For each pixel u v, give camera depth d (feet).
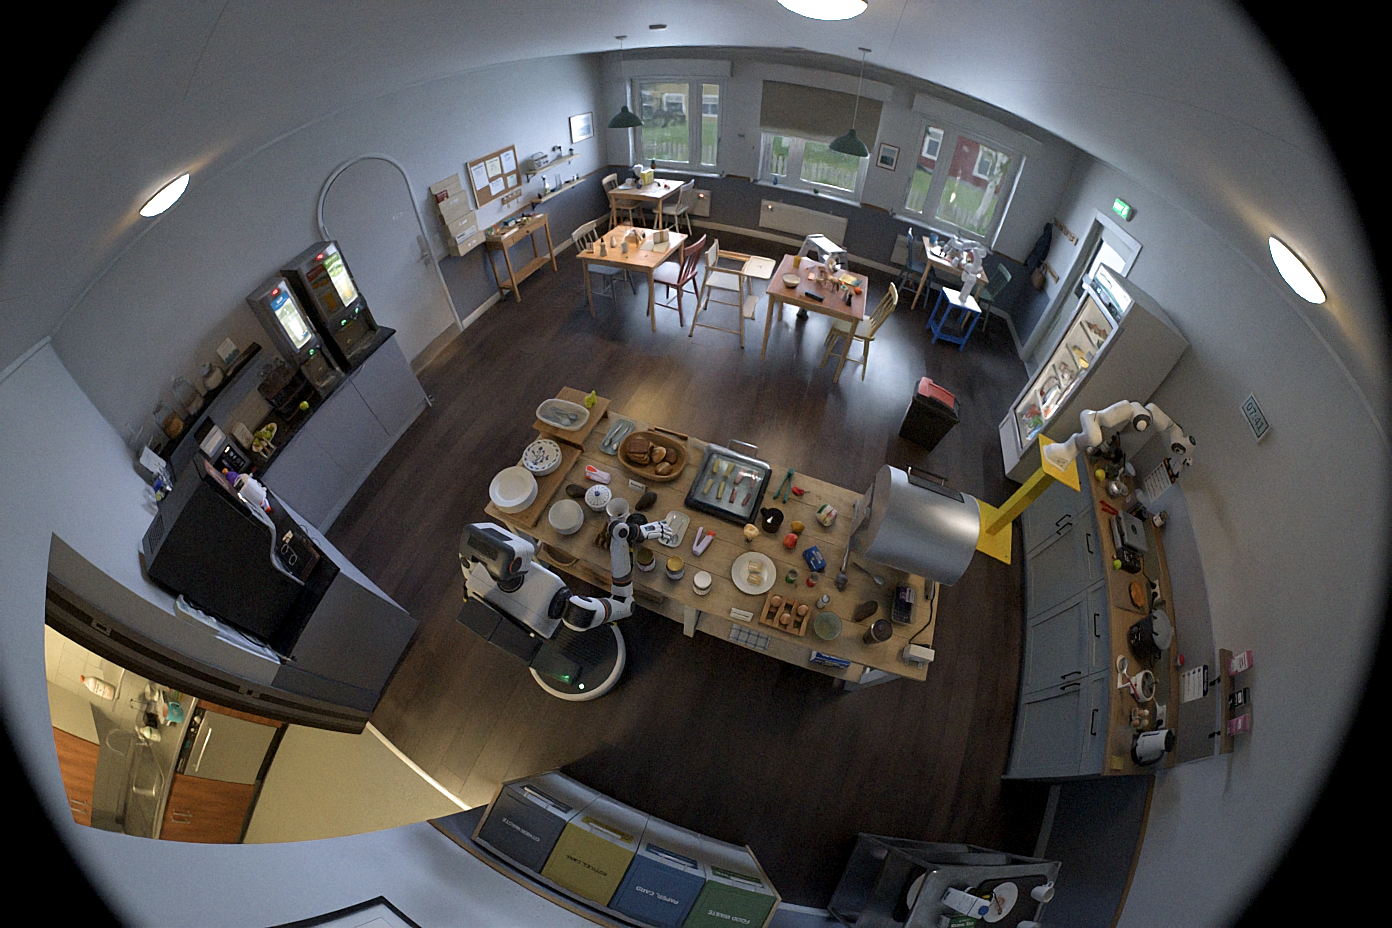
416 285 10.561
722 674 6.866
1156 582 3.945
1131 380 5.362
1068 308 9.670
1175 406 4.420
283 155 4.719
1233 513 2.467
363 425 8.712
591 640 6.451
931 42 2.791
